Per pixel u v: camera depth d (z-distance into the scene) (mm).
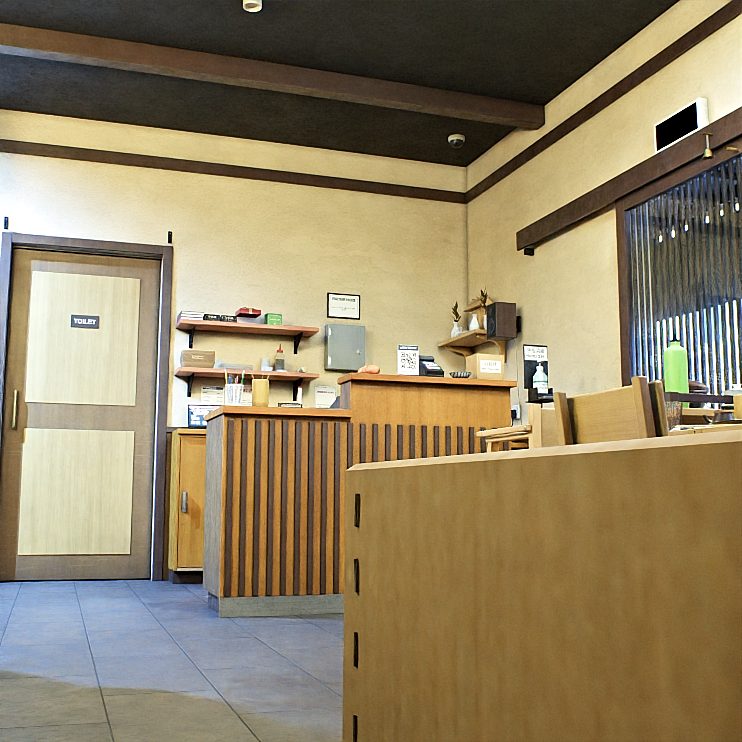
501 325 5689
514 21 4619
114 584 5377
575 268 5209
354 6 4486
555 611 187
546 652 190
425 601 249
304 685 2549
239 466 4080
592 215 5064
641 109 4666
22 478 5524
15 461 5527
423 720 246
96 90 5424
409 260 6465
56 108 5675
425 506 252
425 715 244
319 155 6342
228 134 6104
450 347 6384
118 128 5907
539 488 196
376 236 6405
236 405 4099
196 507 5495
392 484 276
